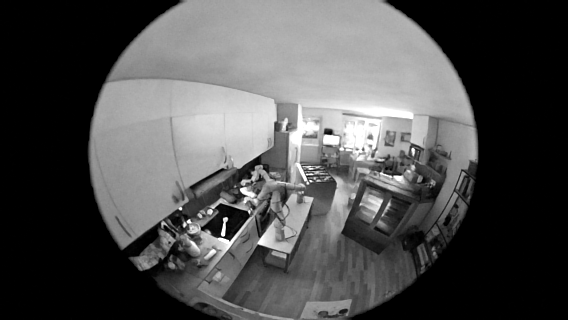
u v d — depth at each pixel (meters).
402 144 4.255
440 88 0.324
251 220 1.453
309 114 5.059
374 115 4.299
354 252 1.535
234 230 1.227
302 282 1.100
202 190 0.934
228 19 0.202
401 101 1.147
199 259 0.730
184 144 0.867
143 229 0.414
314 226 2.316
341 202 3.047
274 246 1.133
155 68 0.356
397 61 0.338
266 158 3.024
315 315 0.428
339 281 1.016
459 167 0.709
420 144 1.744
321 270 1.294
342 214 2.599
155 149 0.617
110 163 0.270
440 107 0.655
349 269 1.206
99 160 0.181
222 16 0.178
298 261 1.515
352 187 3.727
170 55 0.307
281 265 1.292
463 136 0.612
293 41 0.387
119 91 0.248
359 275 1.027
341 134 5.028
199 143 1.023
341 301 0.611
